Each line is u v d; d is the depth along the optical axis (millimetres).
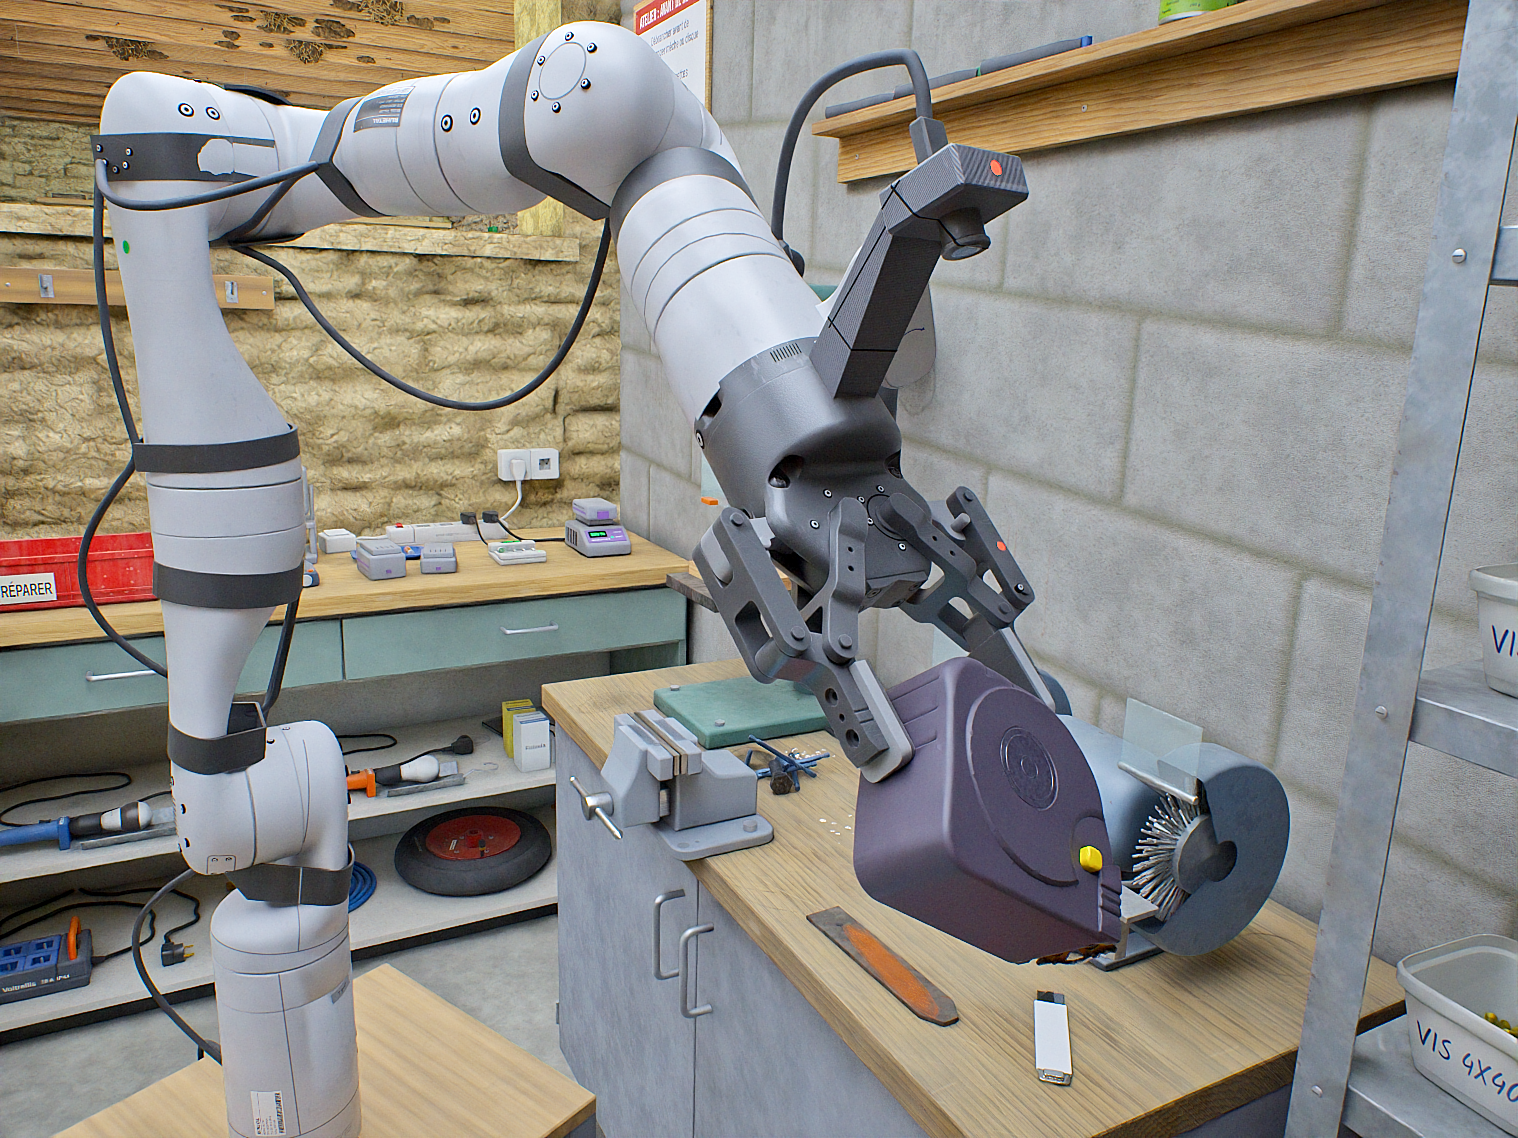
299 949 742
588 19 2592
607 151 474
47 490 2275
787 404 405
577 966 1772
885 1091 946
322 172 594
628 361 2732
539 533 2701
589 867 1670
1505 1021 750
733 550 371
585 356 2751
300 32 5177
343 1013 784
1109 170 1290
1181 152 1196
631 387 2728
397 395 2554
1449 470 632
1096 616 1366
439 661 2210
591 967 1702
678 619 2449
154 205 558
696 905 1298
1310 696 1109
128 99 606
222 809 695
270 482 675
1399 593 664
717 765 1278
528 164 491
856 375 405
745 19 2053
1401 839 1039
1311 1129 749
